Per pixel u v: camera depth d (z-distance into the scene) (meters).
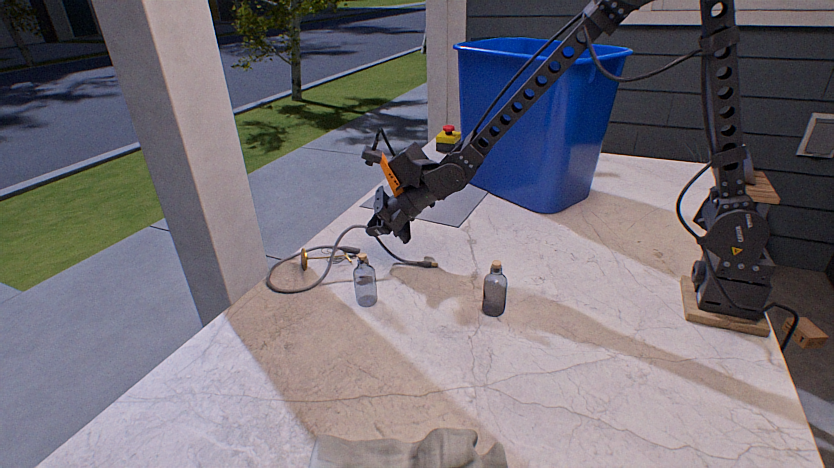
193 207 0.921
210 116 0.886
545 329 0.719
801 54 1.653
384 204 0.863
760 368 0.629
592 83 0.919
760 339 0.678
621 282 0.821
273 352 0.698
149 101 0.827
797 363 1.508
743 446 0.526
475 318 0.750
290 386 0.637
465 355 0.677
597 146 1.048
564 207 1.076
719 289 0.657
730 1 0.543
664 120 1.955
